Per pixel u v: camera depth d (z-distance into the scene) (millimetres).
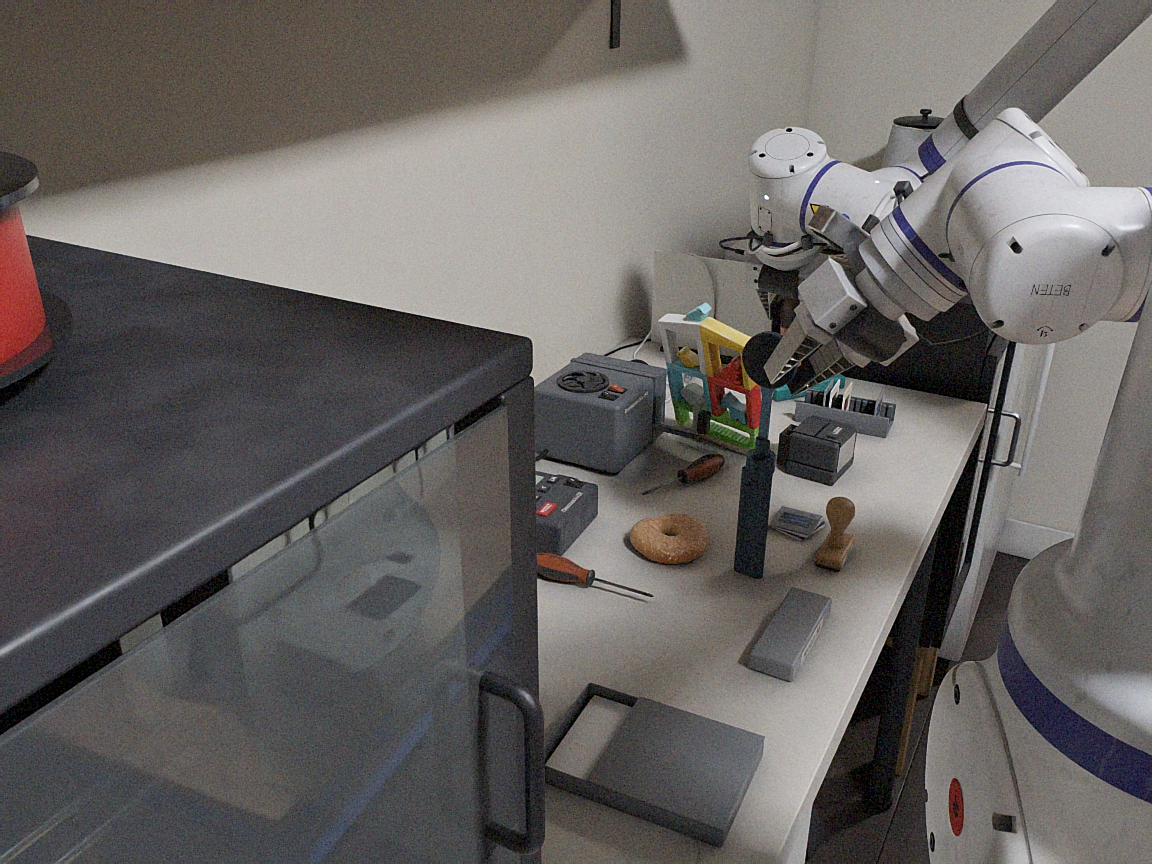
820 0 2329
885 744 1781
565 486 1206
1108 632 457
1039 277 729
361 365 445
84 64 792
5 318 398
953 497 1647
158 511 332
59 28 770
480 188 1295
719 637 1020
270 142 972
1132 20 1128
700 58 1812
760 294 1538
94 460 364
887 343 933
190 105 885
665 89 1712
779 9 2109
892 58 2303
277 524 350
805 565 1138
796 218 1319
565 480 1219
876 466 1352
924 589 1639
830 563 1123
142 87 840
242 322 494
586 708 912
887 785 1818
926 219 872
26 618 280
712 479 1318
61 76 778
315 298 528
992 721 517
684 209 1896
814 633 1001
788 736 894
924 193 882
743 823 807
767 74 2130
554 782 838
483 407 474
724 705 930
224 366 443
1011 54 1214
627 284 1746
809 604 1037
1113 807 462
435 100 1178
